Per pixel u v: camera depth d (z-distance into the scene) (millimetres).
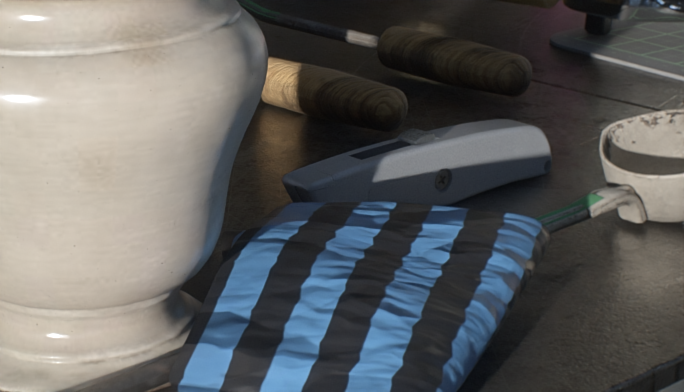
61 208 556
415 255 626
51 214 557
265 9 1060
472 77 931
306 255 617
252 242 631
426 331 574
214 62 555
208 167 573
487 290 607
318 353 569
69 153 542
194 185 572
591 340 627
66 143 539
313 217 658
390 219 657
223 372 570
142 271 574
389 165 734
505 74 915
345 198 721
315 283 599
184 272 589
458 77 938
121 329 594
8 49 542
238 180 804
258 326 585
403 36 969
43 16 544
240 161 831
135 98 538
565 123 887
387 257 622
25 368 591
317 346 572
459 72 936
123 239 566
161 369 577
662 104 919
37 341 593
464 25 1093
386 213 662
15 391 584
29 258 566
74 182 550
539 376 599
